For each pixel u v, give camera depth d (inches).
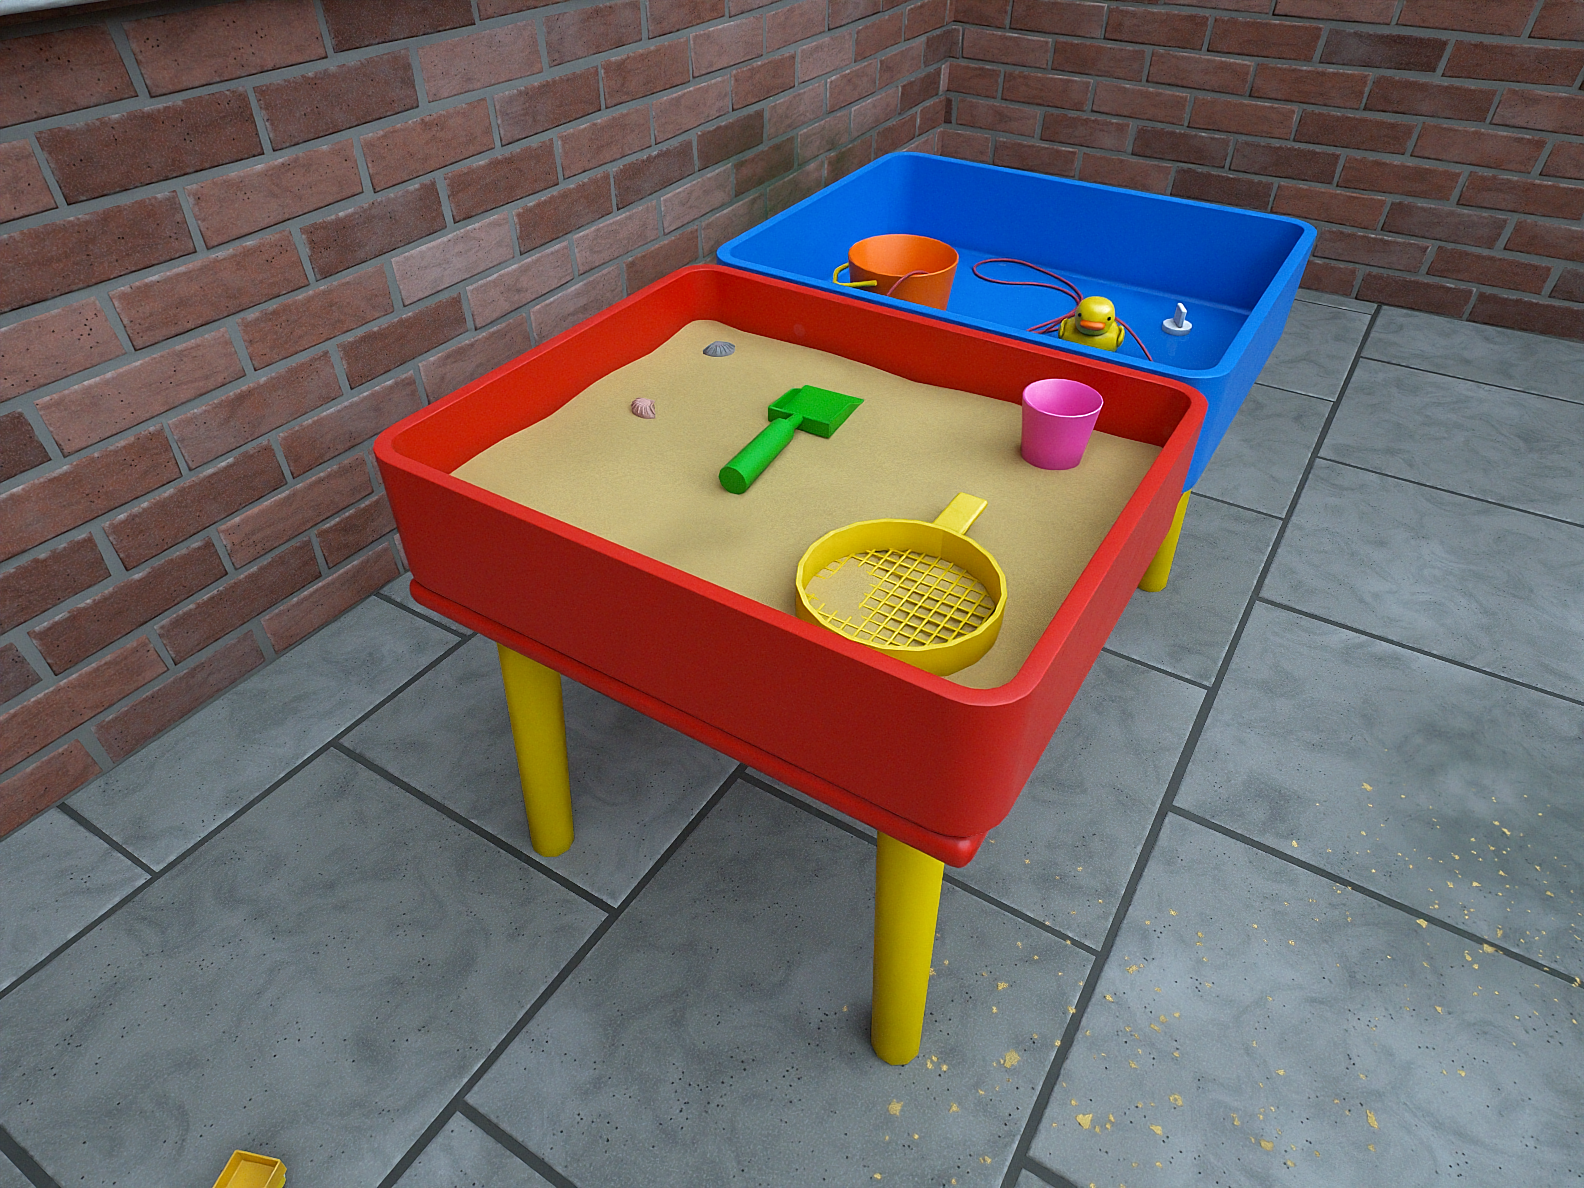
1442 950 41.38
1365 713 51.54
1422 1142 35.72
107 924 42.06
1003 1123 36.03
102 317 41.12
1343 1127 36.06
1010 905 42.84
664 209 68.57
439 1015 39.00
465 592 32.61
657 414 37.80
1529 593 58.92
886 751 25.45
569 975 40.31
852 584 29.80
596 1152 35.24
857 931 41.82
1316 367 80.50
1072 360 36.11
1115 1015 39.09
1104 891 43.34
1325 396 76.85
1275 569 60.59
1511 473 68.69
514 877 43.76
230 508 48.68
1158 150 92.05
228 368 46.21
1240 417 74.51
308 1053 37.90
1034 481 34.19
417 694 52.22
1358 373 79.85
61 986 39.99
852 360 41.11
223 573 49.60
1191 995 39.75
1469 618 57.19
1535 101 76.88
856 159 88.70
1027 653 27.66
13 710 43.54
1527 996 39.92
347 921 42.12
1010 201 53.17
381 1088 36.91
